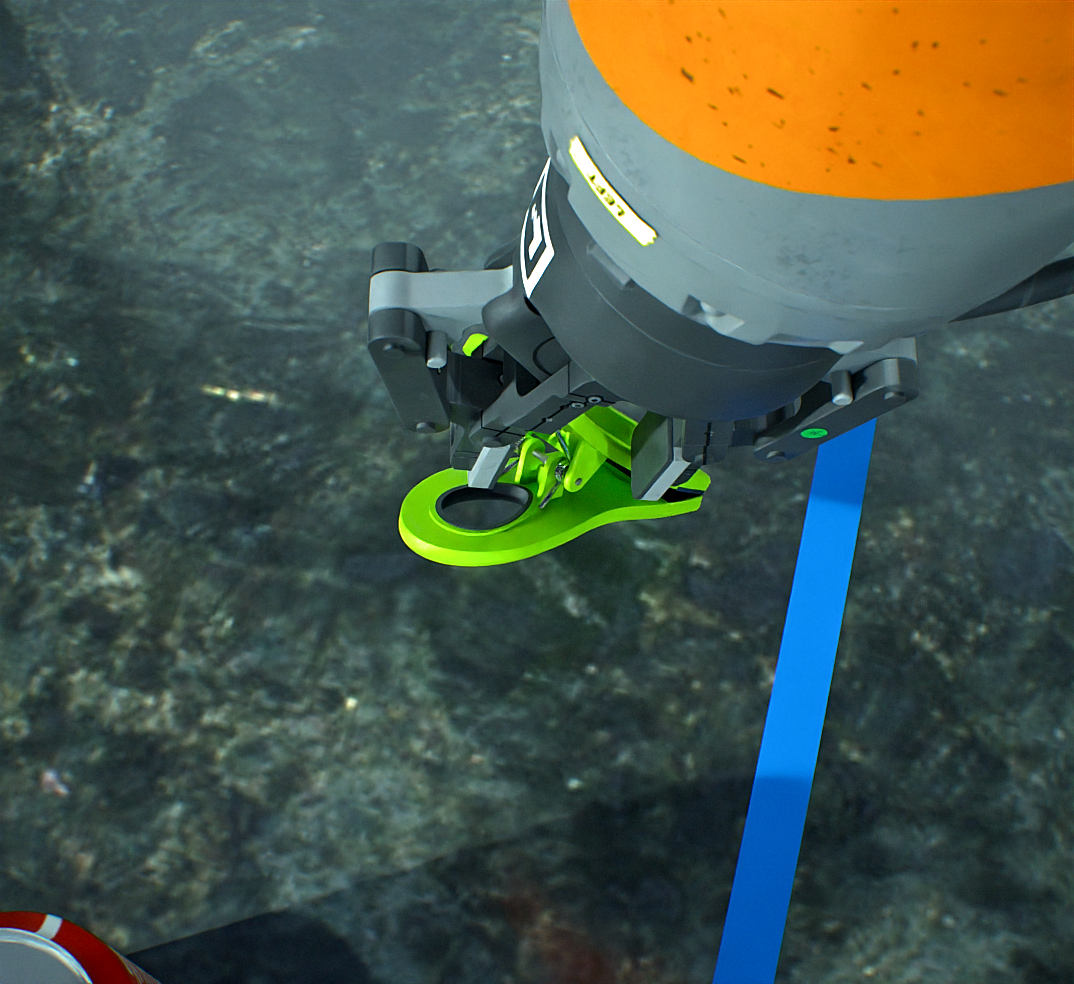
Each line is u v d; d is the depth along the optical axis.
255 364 0.559
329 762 0.499
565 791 0.498
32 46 0.617
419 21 0.626
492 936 0.478
